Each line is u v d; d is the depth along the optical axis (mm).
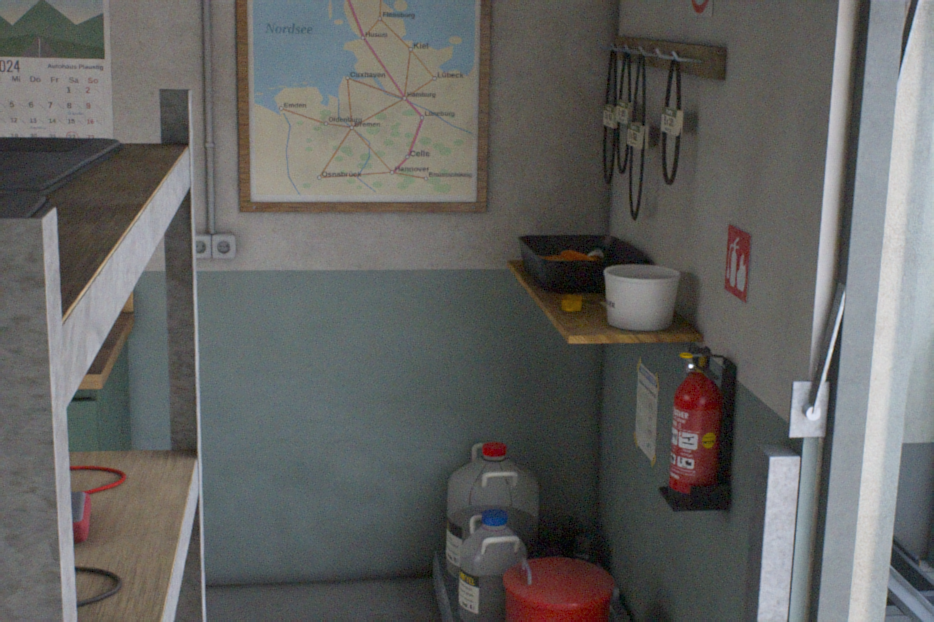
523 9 3917
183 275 1510
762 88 2748
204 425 4075
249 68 3843
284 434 4116
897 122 2422
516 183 4033
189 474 1473
